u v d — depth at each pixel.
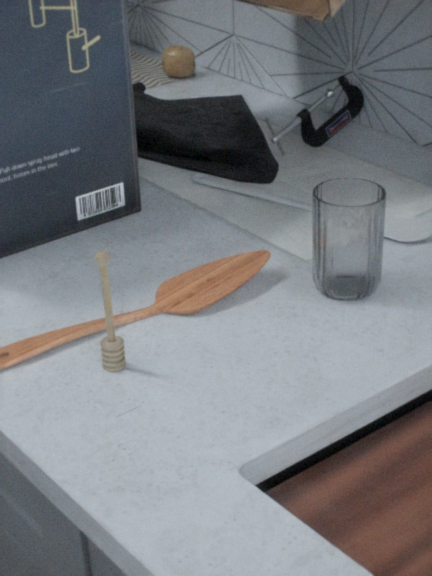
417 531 0.783
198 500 0.769
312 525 0.793
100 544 0.765
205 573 0.705
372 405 0.882
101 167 1.141
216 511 0.758
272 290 1.031
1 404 0.881
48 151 1.094
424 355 0.923
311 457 0.860
